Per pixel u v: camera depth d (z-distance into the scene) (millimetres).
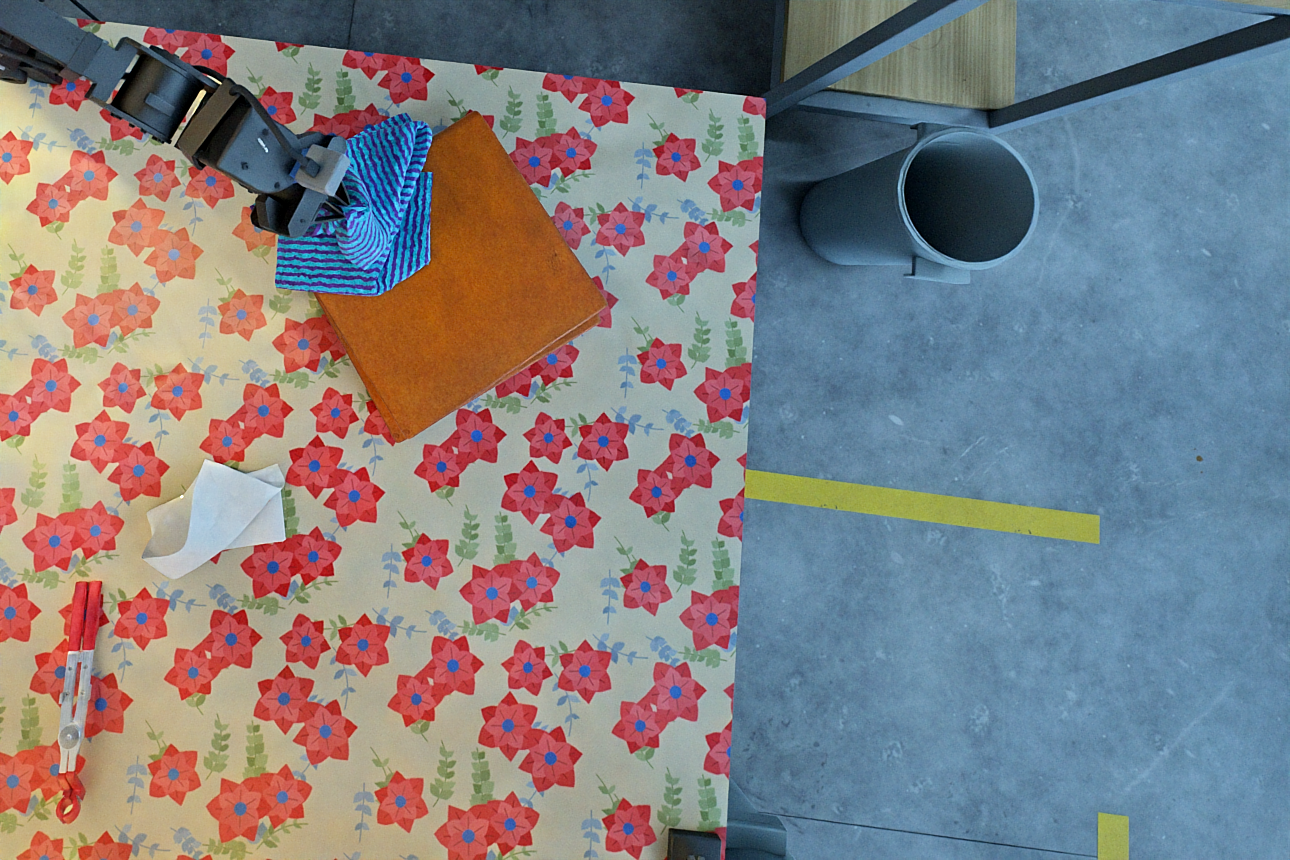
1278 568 1706
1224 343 1775
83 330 865
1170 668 1673
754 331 1763
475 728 813
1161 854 1620
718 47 1858
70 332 865
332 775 804
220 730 809
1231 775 1644
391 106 907
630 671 823
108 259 877
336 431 854
